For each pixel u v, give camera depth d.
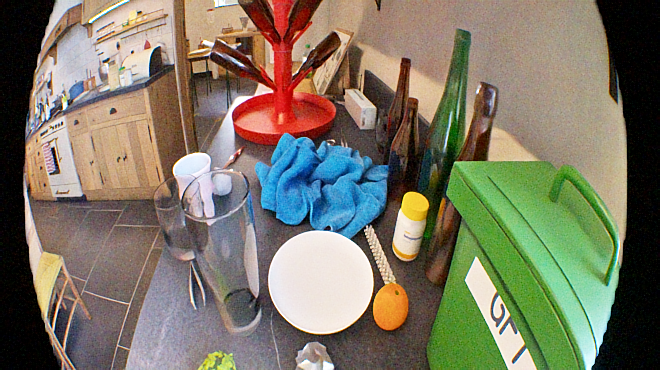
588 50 0.141
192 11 5.109
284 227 0.449
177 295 0.314
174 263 0.358
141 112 1.601
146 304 0.289
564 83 0.205
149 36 1.831
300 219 0.450
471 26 0.403
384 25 0.863
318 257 0.391
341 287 0.349
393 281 0.355
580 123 0.183
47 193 1.551
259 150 0.671
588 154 0.171
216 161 0.618
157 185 1.884
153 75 1.669
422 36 0.604
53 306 0.778
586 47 0.144
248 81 5.310
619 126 0.093
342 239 0.410
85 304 1.004
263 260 0.387
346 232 0.426
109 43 1.415
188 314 0.295
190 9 5.074
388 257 0.404
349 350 0.283
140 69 1.583
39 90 1.346
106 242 1.480
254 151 0.666
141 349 0.235
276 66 0.749
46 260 0.639
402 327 0.306
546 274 0.099
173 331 0.270
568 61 0.189
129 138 1.657
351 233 0.424
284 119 0.807
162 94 1.812
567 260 0.102
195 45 5.489
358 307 0.322
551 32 0.212
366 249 0.417
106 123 1.545
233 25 5.495
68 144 1.457
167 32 1.868
